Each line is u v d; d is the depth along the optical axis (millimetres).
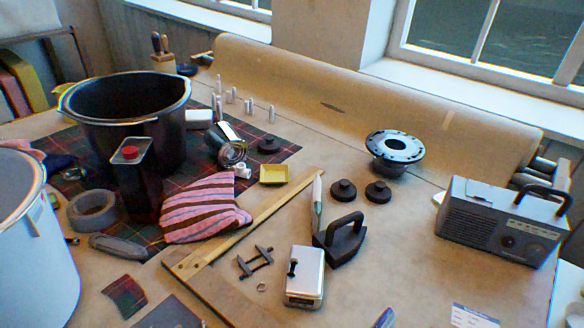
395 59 1710
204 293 681
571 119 1260
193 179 994
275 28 1778
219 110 1258
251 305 666
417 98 1146
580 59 1291
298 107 1379
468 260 802
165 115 847
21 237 494
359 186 1005
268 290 715
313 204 833
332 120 1304
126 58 2942
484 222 778
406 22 1625
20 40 1996
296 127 1266
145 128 849
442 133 1100
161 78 1042
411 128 1155
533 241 755
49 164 999
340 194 940
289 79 1407
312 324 659
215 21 2139
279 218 885
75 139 1134
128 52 2872
